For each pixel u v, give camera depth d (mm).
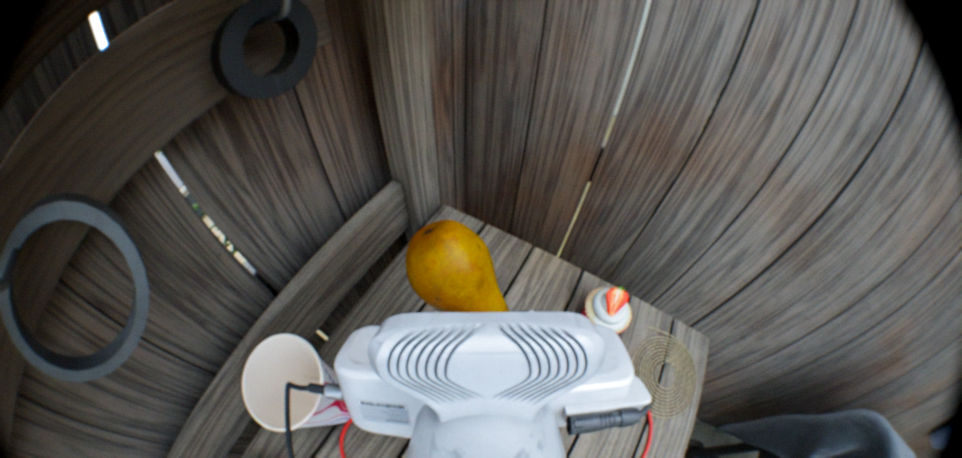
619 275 668
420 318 109
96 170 65
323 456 275
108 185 78
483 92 500
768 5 121
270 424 187
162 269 175
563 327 100
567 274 425
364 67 295
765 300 427
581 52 349
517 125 522
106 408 108
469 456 88
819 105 154
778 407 581
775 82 191
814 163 211
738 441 886
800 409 505
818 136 182
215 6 85
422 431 110
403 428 157
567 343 97
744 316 494
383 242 425
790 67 158
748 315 484
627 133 413
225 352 284
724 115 283
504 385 101
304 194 320
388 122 316
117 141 73
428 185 432
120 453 115
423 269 209
